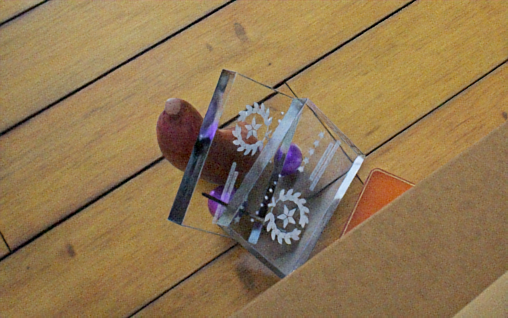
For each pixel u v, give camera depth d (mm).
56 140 1145
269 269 1070
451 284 327
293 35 1228
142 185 1118
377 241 334
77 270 1065
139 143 1145
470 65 1211
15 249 1080
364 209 1090
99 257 1073
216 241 1085
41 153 1136
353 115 1171
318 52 1216
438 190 344
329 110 1173
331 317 320
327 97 1183
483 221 339
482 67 1210
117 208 1103
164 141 1022
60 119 1159
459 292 326
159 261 1072
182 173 1127
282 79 1194
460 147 1152
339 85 1192
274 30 1231
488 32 1237
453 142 1155
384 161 1140
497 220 339
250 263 1073
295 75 1202
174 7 1246
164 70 1197
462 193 344
